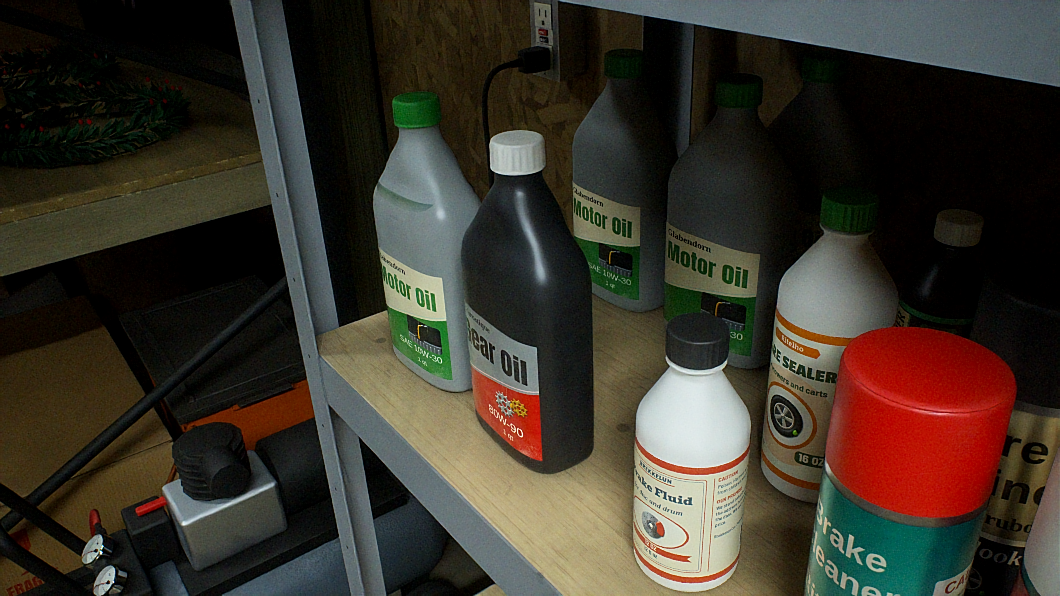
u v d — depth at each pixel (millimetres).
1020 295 377
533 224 515
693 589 482
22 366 2110
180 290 2873
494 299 542
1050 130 656
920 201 764
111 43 1344
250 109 1875
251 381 1861
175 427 2136
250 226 3065
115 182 1488
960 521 331
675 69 899
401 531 1529
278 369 1892
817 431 516
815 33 237
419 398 671
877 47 223
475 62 1290
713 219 644
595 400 657
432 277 623
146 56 1379
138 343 2034
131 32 3743
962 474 318
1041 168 670
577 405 561
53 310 2368
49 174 1543
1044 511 291
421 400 668
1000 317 387
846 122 669
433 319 642
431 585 1587
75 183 1493
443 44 1350
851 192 482
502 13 1193
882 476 328
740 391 659
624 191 722
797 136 688
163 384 1604
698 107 947
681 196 663
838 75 661
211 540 1352
